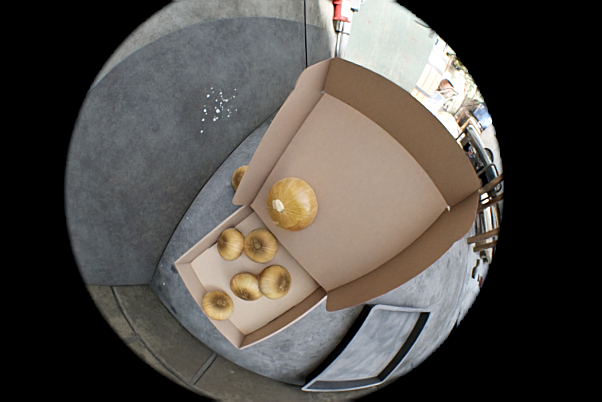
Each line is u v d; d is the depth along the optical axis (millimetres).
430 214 114
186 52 122
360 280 182
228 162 478
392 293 258
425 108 73
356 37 512
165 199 294
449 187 83
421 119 86
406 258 123
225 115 363
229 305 242
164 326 144
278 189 203
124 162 136
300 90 149
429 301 185
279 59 377
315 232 236
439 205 103
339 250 213
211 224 381
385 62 560
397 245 151
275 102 562
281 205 193
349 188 191
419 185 124
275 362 175
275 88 493
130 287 154
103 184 91
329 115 187
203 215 393
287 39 311
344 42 562
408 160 130
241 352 191
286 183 202
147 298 188
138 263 213
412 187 132
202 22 79
